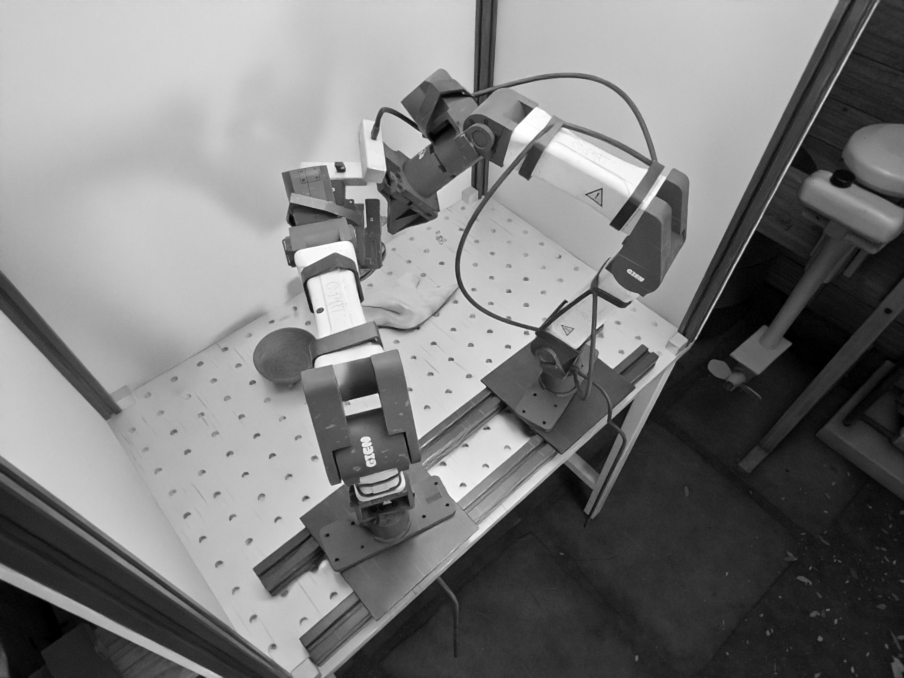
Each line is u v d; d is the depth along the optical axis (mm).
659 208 672
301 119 1005
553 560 1839
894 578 1816
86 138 801
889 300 1430
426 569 878
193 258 1027
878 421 2053
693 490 1976
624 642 1706
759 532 1894
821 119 2030
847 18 697
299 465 1026
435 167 803
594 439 2086
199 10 800
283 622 878
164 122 856
